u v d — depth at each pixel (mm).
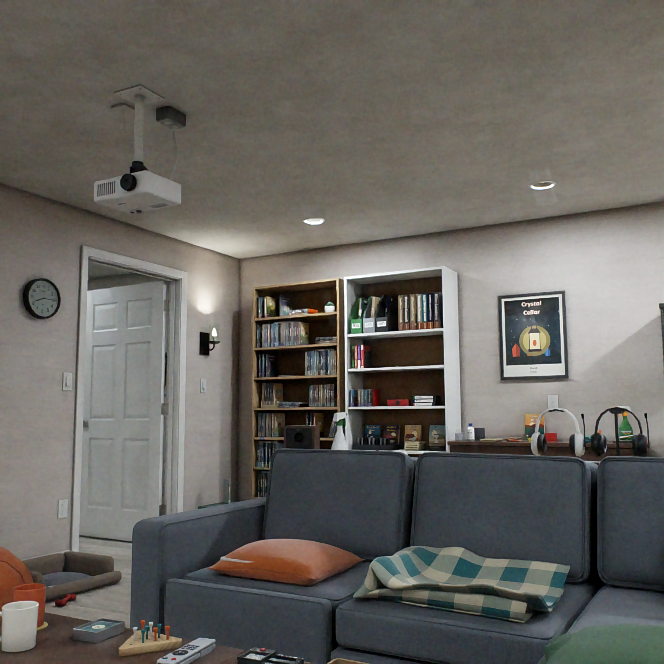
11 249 4272
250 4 2400
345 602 2178
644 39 2637
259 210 4809
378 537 2683
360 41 2641
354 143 3632
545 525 2409
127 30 2558
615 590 2260
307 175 4113
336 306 5747
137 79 2930
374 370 5258
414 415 5331
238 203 4648
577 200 4620
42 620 1825
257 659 1500
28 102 3140
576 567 2340
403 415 5374
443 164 3943
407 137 3557
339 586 2338
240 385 6169
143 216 4940
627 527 2284
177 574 2526
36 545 4303
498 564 2358
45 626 1821
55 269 4546
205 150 3718
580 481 2422
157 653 1620
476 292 5220
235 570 2407
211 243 5723
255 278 6201
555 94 3087
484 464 2578
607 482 2369
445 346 4980
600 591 2284
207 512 2733
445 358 4971
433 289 5354
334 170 4031
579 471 2432
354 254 5746
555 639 1663
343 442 3327
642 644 1377
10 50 2693
